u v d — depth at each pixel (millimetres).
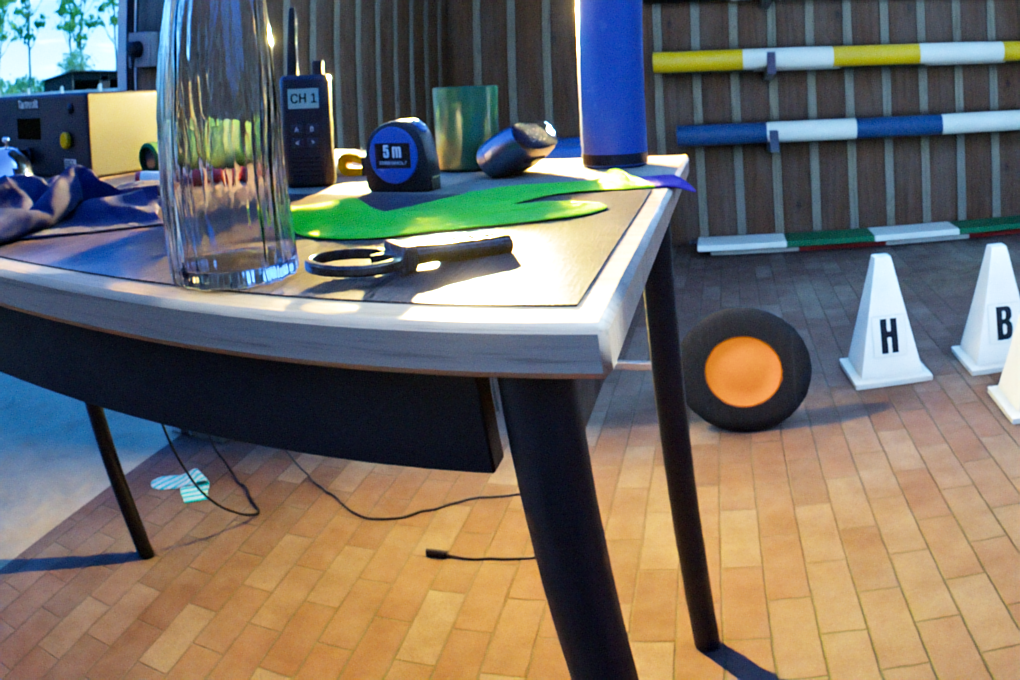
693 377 1708
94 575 615
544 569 315
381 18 2824
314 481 1220
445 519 1209
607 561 332
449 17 3661
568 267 383
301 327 269
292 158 648
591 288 348
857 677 869
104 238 344
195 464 1140
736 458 1594
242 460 1230
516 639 889
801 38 3961
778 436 1711
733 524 1310
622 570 1127
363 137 2604
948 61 3906
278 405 296
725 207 3901
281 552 946
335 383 303
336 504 1168
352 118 2526
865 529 1292
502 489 1366
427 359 280
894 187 4041
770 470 1538
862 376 2018
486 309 305
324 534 1050
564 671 833
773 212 3941
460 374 285
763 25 3930
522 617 949
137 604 616
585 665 313
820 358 2244
